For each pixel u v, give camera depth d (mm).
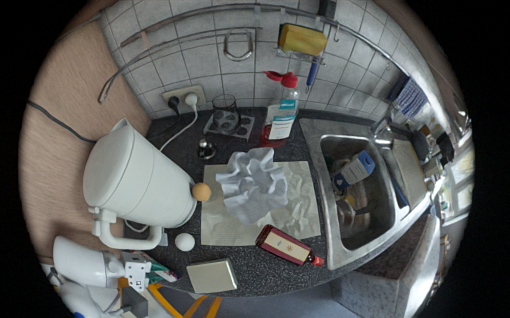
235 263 244
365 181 450
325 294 735
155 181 162
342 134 404
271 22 184
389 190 304
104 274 66
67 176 92
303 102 428
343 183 416
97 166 100
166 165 201
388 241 215
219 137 396
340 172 412
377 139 403
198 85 344
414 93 168
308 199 307
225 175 311
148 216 164
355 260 216
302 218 287
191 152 374
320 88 362
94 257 69
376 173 383
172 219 224
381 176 353
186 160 362
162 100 377
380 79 248
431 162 235
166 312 181
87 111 138
